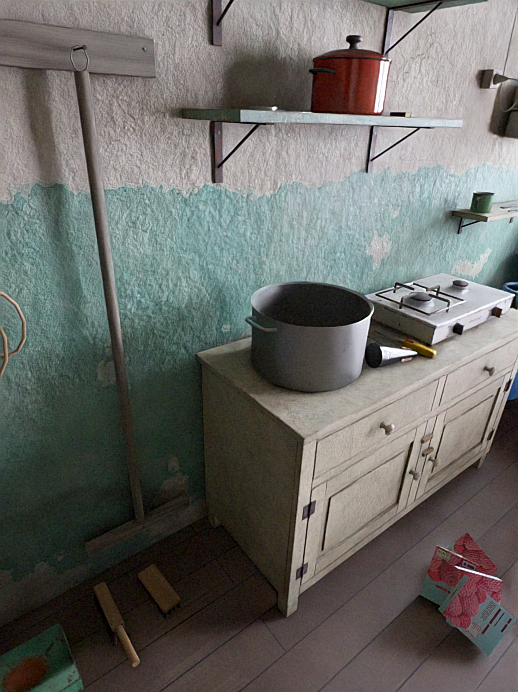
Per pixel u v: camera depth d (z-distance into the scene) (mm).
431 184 1740
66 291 1040
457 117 1677
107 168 990
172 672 1210
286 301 1356
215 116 937
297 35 1145
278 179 1285
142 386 1276
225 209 1216
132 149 1007
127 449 1265
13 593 1281
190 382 1381
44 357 1068
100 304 1103
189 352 1333
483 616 1271
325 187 1409
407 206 1702
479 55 1615
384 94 1124
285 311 1371
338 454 1147
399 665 1244
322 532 1285
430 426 1445
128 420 1219
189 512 1619
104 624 1312
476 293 1621
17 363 1035
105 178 996
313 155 1329
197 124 1076
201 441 1514
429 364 1304
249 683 1192
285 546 1226
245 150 1183
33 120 873
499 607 1275
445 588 1385
